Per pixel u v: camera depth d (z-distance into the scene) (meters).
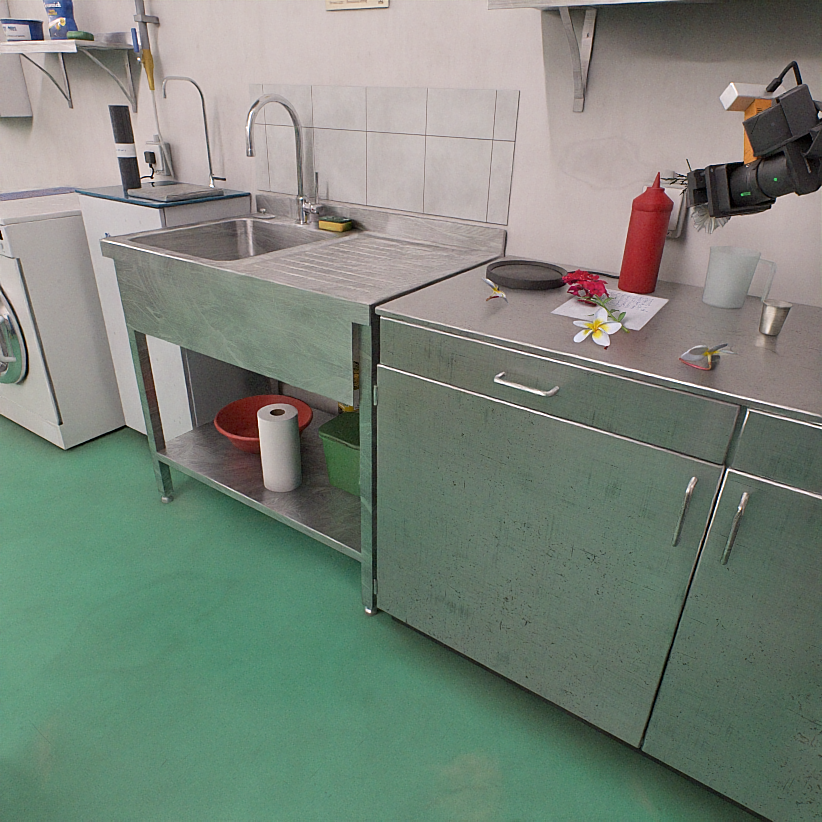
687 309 1.239
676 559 1.034
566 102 1.423
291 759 1.286
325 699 1.415
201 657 1.510
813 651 0.958
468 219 1.668
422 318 1.148
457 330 1.111
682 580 1.042
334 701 1.411
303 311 1.338
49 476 2.189
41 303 2.100
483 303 1.239
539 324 1.133
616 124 1.381
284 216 2.024
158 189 1.972
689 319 1.182
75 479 2.176
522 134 1.507
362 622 1.623
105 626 1.589
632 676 1.177
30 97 2.614
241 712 1.380
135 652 1.518
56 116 2.559
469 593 1.347
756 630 0.999
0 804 1.191
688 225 1.374
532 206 1.558
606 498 1.067
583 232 1.510
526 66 1.444
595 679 1.232
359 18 1.637
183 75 2.070
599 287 1.210
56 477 2.184
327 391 1.388
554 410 1.060
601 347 1.036
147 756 1.284
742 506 0.905
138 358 1.823
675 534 0.978
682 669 1.107
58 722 1.347
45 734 1.321
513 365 1.073
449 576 1.363
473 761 1.292
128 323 1.754
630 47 1.312
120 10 2.126
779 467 0.886
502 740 1.336
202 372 2.135
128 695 1.411
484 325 1.120
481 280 1.393
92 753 1.286
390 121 1.693
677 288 1.376
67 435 2.310
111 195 1.948
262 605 1.668
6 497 2.071
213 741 1.317
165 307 1.623
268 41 1.827
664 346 1.048
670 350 1.032
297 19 1.745
